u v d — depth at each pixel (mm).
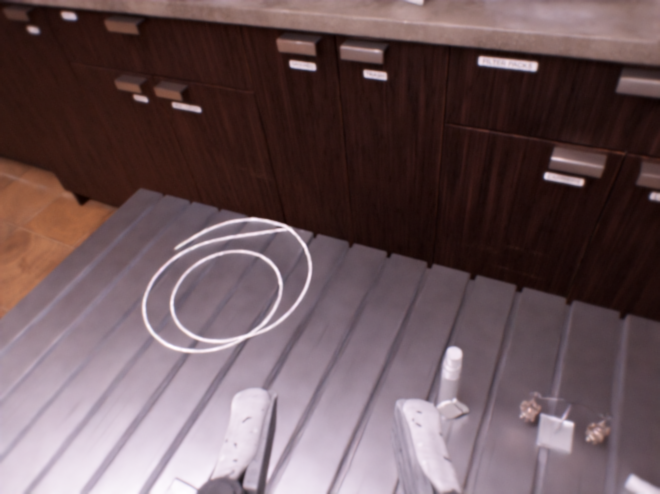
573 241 992
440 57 850
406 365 555
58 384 589
